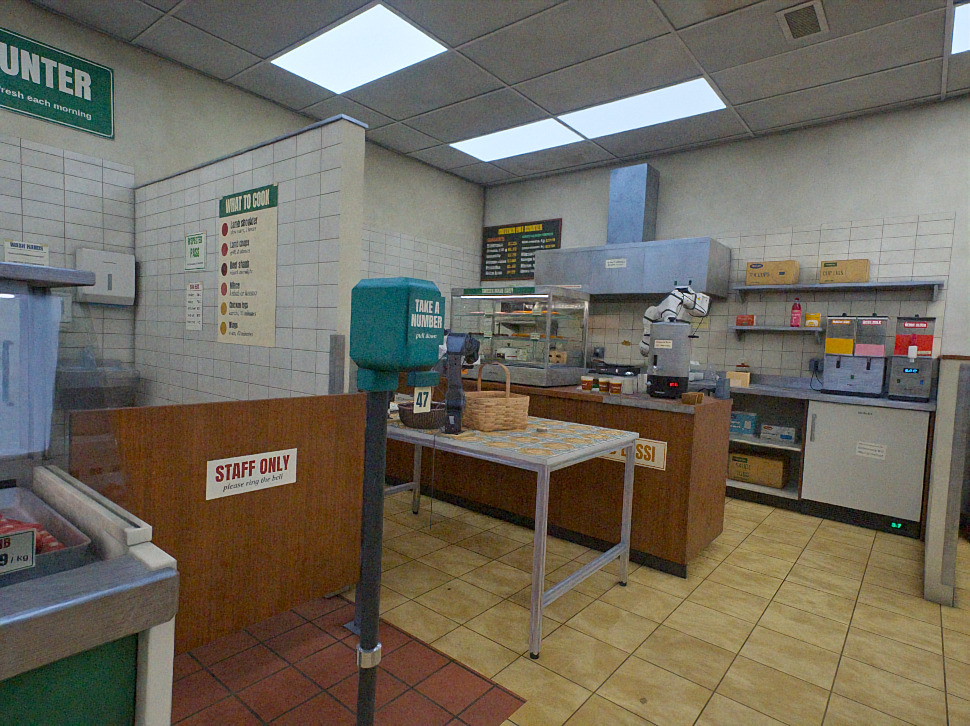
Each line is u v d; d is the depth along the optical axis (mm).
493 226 6546
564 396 3186
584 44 3394
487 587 2588
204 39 3589
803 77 3704
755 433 4478
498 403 2473
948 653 2262
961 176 3920
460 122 4690
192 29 3481
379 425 918
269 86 4209
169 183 3410
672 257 4577
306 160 2472
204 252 3122
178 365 3376
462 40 3414
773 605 2570
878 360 3916
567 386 3565
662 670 2011
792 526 3735
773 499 4178
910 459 3617
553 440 2342
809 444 3969
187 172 3247
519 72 3779
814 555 3229
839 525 3818
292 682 1845
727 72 3672
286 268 2593
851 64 3528
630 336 5468
